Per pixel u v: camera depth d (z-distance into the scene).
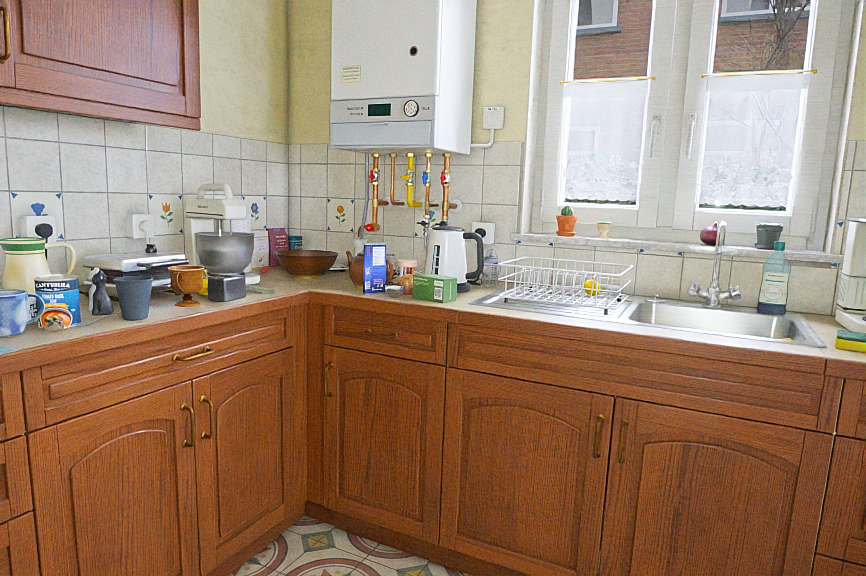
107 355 1.292
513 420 1.650
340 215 2.532
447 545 1.805
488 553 1.742
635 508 1.532
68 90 1.389
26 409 1.143
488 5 2.118
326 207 2.561
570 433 1.578
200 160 2.179
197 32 1.711
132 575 1.411
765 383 1.353
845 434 1.282
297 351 1.928
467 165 2.235
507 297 1.786
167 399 1.454
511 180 2.162
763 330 1.734
